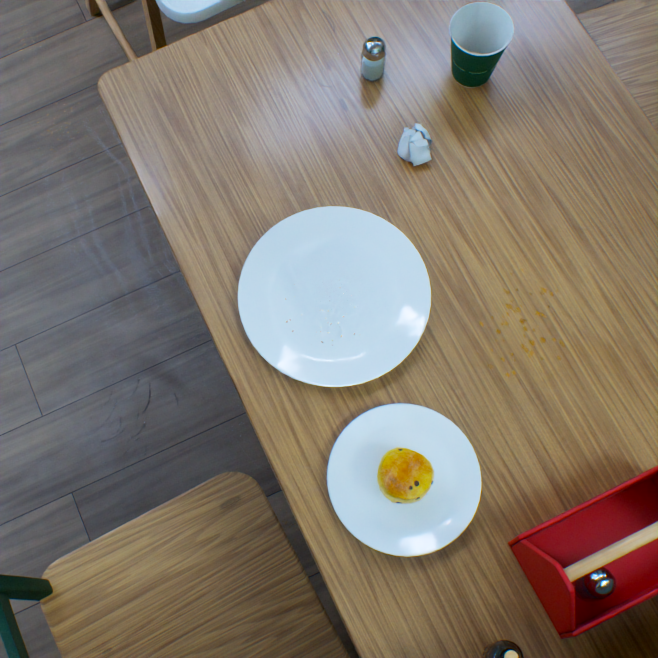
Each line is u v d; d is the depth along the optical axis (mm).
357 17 1614
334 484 1348
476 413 1379
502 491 1340
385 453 1364
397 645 1286
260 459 2139
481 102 1541
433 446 1361
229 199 1523
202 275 1485
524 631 1278
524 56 1562
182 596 1617
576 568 1152
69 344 2267
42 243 2360
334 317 1437
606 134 1504
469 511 1319
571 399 1374
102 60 2519
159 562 1638
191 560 1635
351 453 1366
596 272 1432
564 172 1489
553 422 1365
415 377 1404
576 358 1392
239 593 1610
